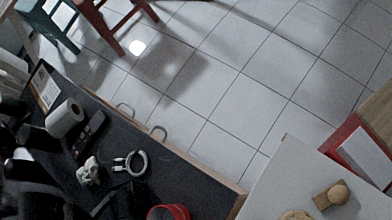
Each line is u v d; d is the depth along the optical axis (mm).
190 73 1105
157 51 1079
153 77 1075
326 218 417
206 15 1121
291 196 410
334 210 419
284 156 410
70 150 506
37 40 925
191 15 1109
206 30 1120
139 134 558
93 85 1016
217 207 584
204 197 580
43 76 496
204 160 1107
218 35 1129
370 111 523
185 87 1100
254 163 1140
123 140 550
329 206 402
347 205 423
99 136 538
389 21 1274
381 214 431
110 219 538
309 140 1180
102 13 1009
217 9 1131
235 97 1135
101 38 1021
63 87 515
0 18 309
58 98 512
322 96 1196
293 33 1186
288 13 1186
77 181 523
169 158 569
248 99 1144
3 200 245
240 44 1145
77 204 466
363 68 1234
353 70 1225
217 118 1121
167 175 567
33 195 337
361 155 952
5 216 227
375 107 525
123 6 1042
